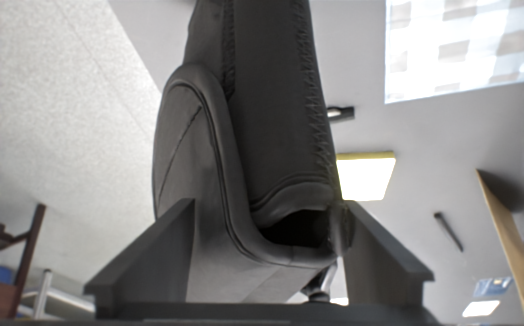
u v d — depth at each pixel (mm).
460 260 690
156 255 98
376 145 448
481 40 342
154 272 96
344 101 395
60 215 2315
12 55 1455
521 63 362
